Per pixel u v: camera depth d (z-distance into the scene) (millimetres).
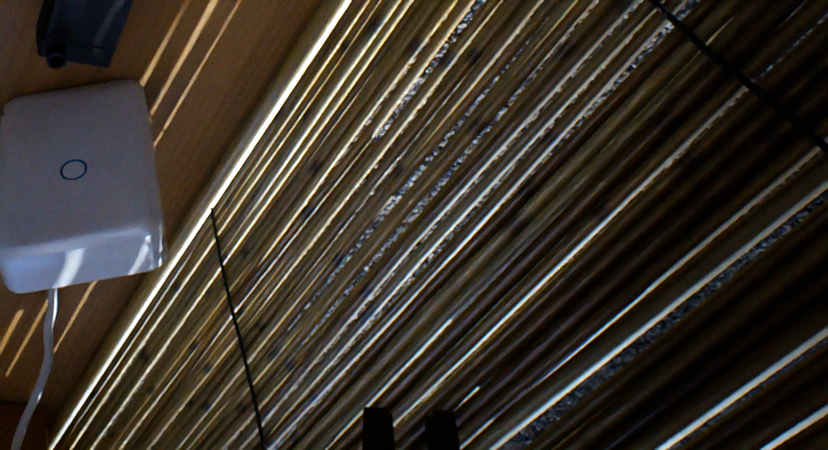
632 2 250
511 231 268
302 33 420
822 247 184
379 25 372
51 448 629
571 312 238
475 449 256
